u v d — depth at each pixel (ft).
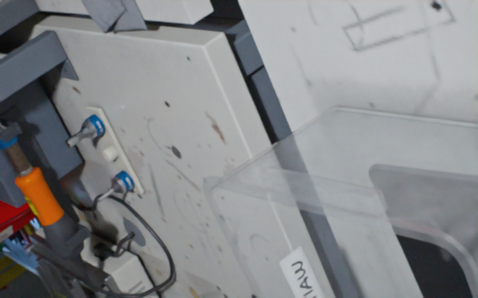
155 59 3.410
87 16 4.261
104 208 4.774
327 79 2.559
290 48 2.607
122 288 4.694
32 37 4.193
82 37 3.783
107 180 4.506
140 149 3.986
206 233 3.969
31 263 6.651
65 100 4.325
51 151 4.434
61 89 4.284
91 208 4.885
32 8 3.926
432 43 2.161
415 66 2.253
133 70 3.600
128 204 4.466
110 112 4.003
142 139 3.910
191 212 3.961
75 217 4.536
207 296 4.389
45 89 4.442
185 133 3.572
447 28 2.095
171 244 4.351
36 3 3.934
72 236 4.314
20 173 4.207
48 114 4.402
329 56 2.492
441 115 2.283
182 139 3.622
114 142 4.106
